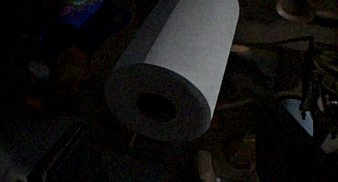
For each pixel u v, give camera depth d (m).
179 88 0.274
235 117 0.619
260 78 0.479
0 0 0.626
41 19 0.659
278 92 0.518
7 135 1.005
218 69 0.306
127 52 0.289
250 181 0.824
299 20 0.369
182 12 0.307
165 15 0.308
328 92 0.360
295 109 0.478
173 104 0.297
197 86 0.266
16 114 1.059
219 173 0.842
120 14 0.438
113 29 0.397
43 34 0.413
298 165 0.063
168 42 0.276
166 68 0.257
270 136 0.078
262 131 0.088
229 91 0.530
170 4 0.323
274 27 0.407
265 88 0.493
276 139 0.072
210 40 0.301
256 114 0.094
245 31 0.433
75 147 0.088
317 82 0.337
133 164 0.915
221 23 0.328
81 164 0.091
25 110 0.945
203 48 0.289
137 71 0.272
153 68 0.262
